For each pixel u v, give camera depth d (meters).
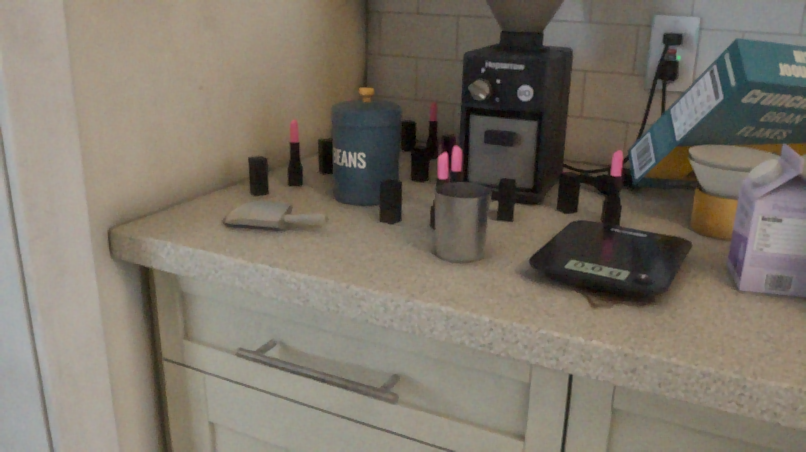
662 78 1.106
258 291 0.788
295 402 0.862
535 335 0.651
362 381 0.814
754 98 0.829
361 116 0.936
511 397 0.731
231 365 0.891
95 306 0.854
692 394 0.600
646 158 1.007
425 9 1.276
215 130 1.019
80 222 0.814
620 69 1.157
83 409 0.862
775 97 0.828
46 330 0.796
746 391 0.579
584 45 1.171
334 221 0.915
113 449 0.916
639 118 1.165
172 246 0.829
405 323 0.712
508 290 0.726
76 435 0.858
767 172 0.711
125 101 0.866
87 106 0.818
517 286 0.736
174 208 0.951
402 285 0.733
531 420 0.719
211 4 0.969
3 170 0.738
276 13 1.097
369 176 0.964
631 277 0.707
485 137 0.977
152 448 1.008
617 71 1.159
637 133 1.173
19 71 0.716
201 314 0.901
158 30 0.894
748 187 0.739
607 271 0.719
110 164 0.862
